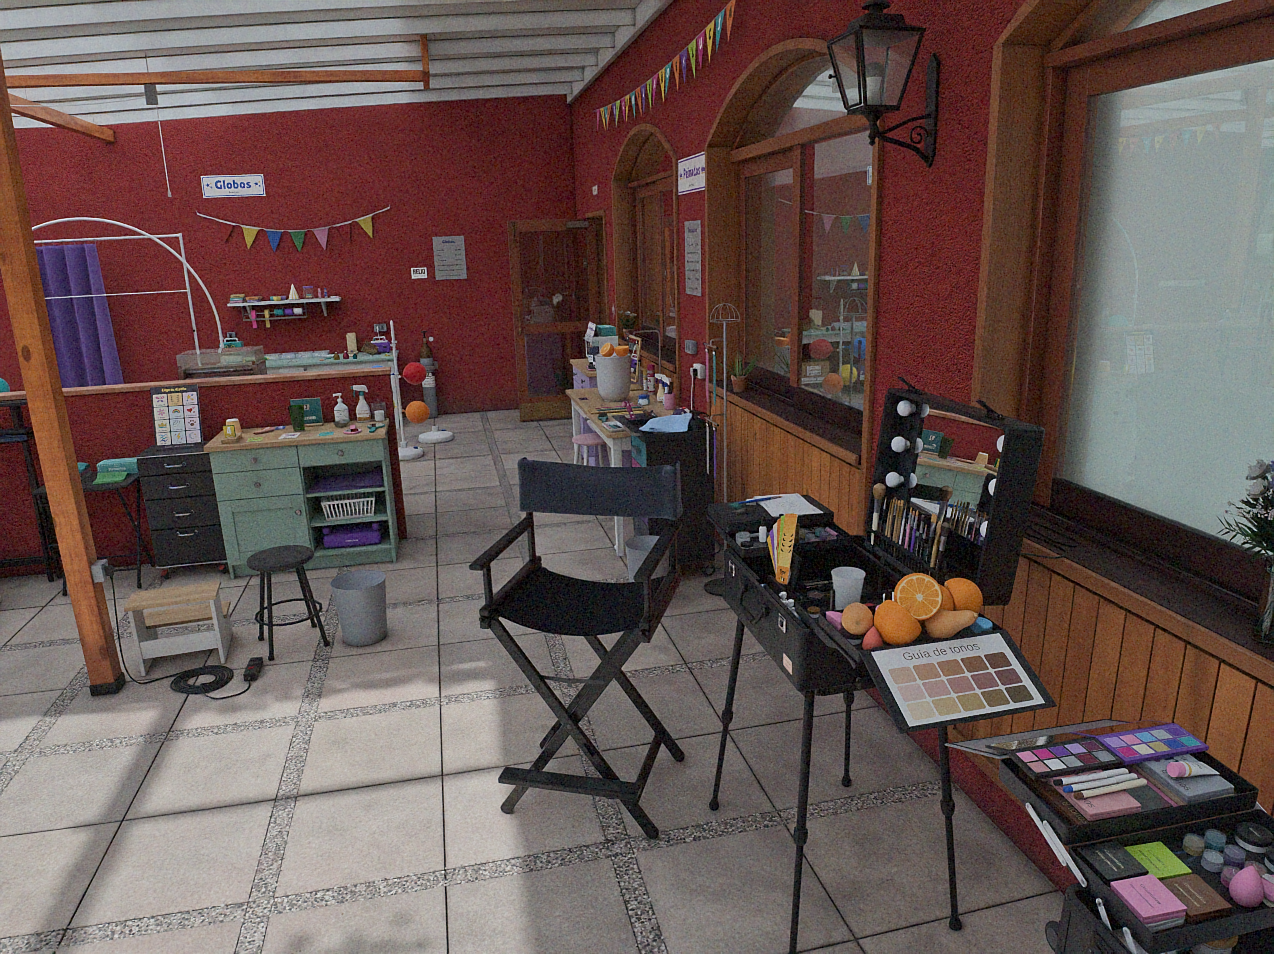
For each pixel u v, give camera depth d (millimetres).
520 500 2883
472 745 3211
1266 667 1647
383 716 3423
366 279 9019
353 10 5354
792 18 3600
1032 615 2404
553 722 3354
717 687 3581
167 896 2459
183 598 3774
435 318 9286
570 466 2817
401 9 5442
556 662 3836
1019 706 1659
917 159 2787
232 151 8409
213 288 8692
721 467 5086
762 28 3922
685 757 3101
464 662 3858
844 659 2026
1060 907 2330
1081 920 1149
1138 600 1966
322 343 9080
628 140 6624
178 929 2337
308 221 8741
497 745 3207
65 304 8156
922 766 2997
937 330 2771
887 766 3005
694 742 3193
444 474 7050
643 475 2764
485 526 5721
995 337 2513
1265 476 1673
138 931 2327
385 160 8762
